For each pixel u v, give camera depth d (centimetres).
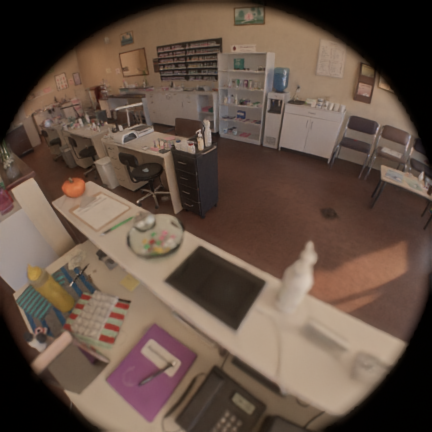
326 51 257.8
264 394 55.8
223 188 282.2
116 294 83.3
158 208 253.9
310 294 159.5
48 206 98.0
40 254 128.2
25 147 452.8
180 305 48.8
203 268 55.5
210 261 57.2
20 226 111.0
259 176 303.0
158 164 247.1
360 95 263.5
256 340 42.1
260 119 393.1
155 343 66.5
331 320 43.9
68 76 622.8
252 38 308.8
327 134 303.6
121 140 215.5
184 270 55.3
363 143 283.6
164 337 68.0
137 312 77.3
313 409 51.0
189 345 67.8
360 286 160.8
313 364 37.5
